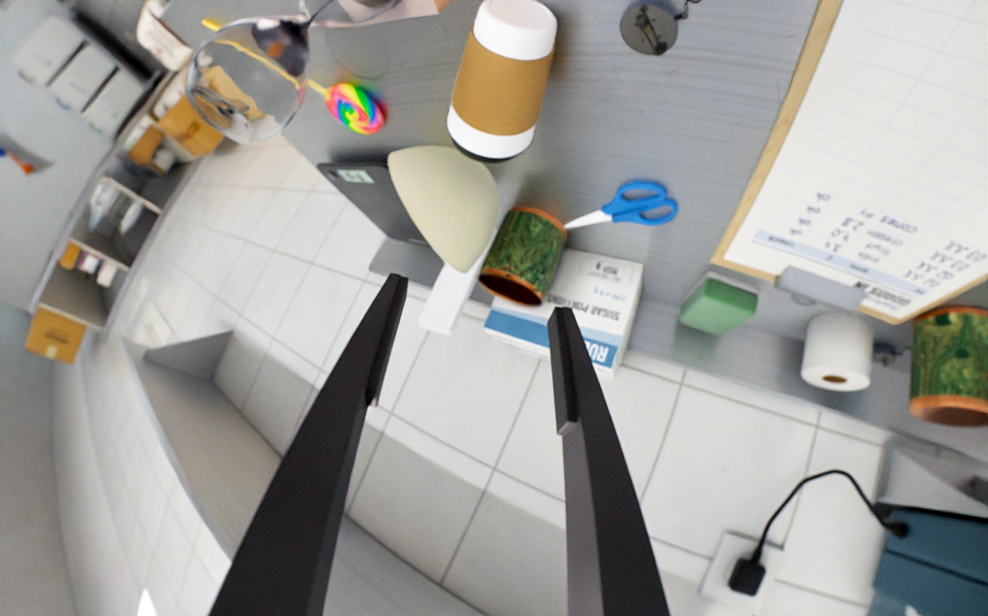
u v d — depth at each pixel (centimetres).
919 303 19.1
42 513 101.5
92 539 85.7
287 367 70.7
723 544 32.3
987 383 13.3
